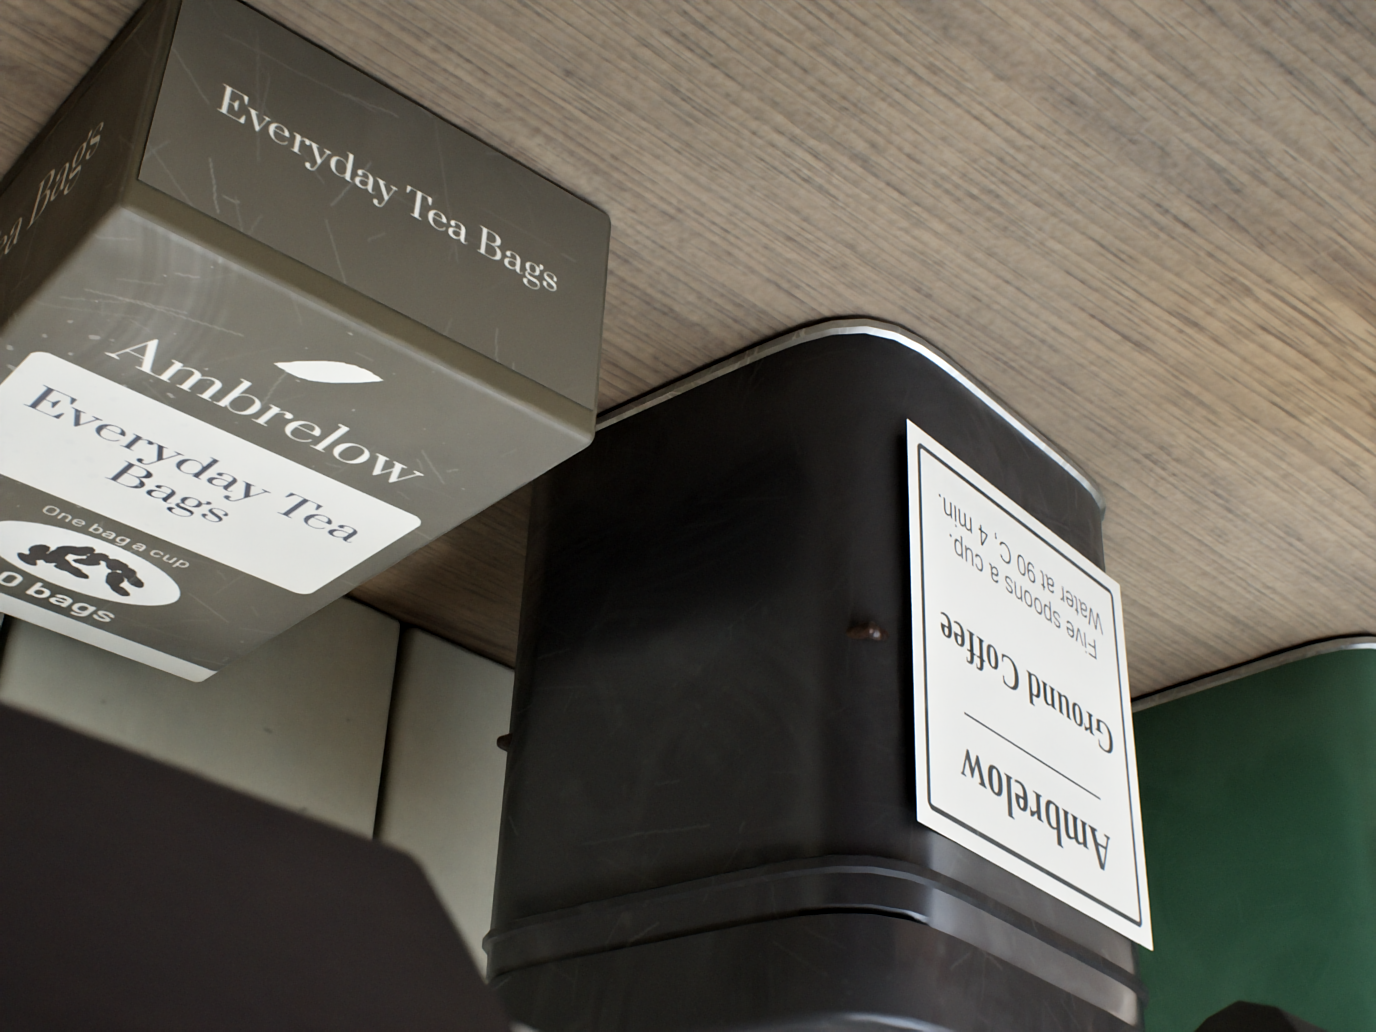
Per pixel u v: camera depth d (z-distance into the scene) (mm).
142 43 251
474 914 405
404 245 258
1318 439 327
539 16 255
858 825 262
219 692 381
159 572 317
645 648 305
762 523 297
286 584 317
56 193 260
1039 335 308
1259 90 255
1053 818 291
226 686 383
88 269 242
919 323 308
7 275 266
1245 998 374
